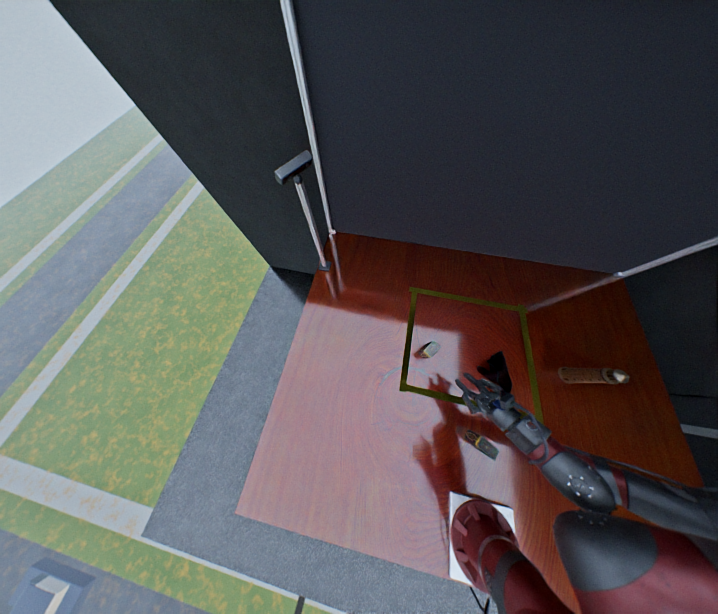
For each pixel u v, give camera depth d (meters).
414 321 0.835
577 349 0.778
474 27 0.381
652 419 0.679
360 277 0.926
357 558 1.098
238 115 0.705
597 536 0.318
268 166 0.874
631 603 0.273
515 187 0.645
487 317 0.837
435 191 0.715
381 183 0.730
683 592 0.258
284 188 0.969
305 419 0.694
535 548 0.557
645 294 0.903
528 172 0.596
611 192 0.601
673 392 0.766
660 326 0.836
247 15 0.487
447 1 0.362
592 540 0.318
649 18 0.338
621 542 0.303
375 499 0.605
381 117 0.544
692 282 0.776
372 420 0.690
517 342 0.793
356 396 0.722
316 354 0.785
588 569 0.307
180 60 0.598
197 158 0.919
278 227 1.283
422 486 0.616
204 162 0.931
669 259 0.760
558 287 0.890
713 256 0.739
